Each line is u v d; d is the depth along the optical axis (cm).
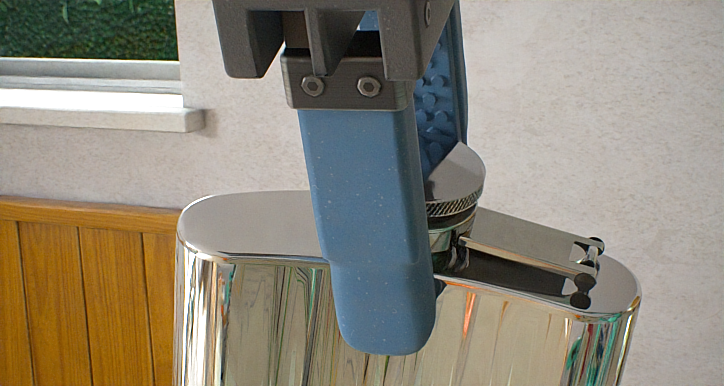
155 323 175.9
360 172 28.0
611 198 146.3
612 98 144.2
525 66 148.0
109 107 172.6
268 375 32.8
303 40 26.8
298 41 26.8
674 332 145.9
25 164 183.3
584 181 147.4
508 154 150.9
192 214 31.9
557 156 148.3
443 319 31.5
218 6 25.5
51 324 184.1
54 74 193.9
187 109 168.1
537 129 148.7
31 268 183.9
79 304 181.2
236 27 25.7
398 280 29.4
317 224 29.0
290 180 164.5
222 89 166.6
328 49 25.6
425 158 31.2
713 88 139.1
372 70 26.7
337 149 27.9
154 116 167.5
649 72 141.8
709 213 141.7
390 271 29.3
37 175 182.7
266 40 26.3
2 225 184.8
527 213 151.1
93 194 178.9
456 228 30.9
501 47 148.8
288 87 27.3
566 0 144.5
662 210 144.0
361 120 27.4
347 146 27.8
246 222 31.9
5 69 197.9
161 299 174.7
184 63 168.4
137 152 174.3
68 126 174.1
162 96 179.0
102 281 178.6
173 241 172.0
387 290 29.6
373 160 27.8
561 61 146.0
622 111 144.0
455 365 32.1
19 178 184.3
